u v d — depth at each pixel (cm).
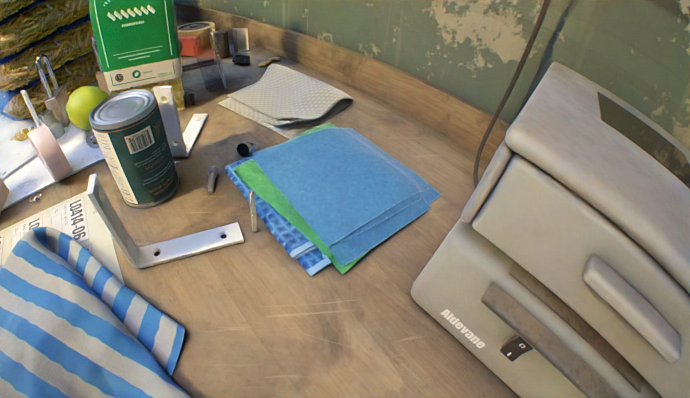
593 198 7.4
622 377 6.4
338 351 18.3
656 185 6.7
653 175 7.2
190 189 30.6
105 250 24.7
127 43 33.6
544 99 12.1
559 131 9.6
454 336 16.9
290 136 37.0
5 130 42.9
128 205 29.0
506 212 11.3
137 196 27.4
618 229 6.7
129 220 27.5
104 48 32.9
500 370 13.8
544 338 9.9
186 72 54.9
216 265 23.9
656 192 6.4
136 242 25.6
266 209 27.0
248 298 21.6
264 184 28.5
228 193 30.0
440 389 15.4
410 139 36.6
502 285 12.5
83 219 27.4
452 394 15.0
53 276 18.9
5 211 28.3
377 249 24.5
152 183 27.1
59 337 15.2
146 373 15.8
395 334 18.8
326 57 49.6
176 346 18.3
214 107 43.5
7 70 36.4
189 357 18.2
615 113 12.0
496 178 11.3
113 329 17.2
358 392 16.1
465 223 14.9
